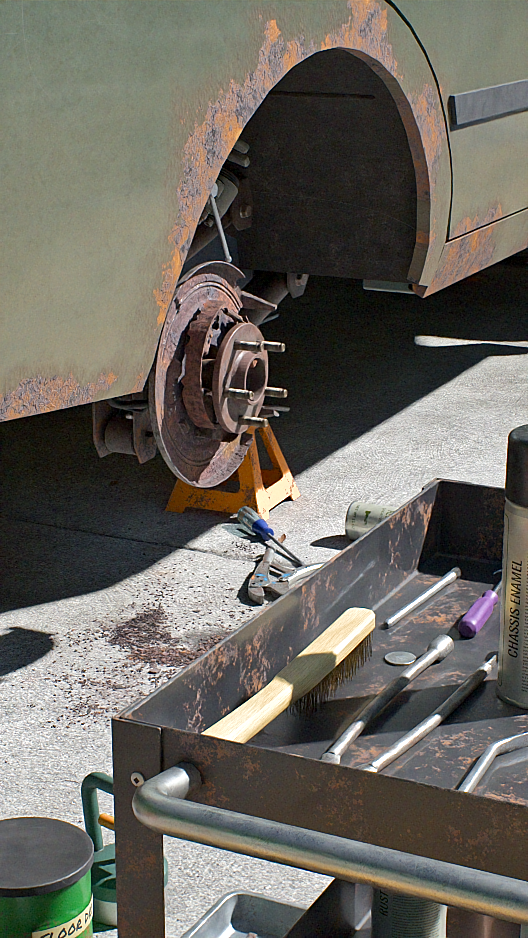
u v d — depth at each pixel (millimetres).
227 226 2732
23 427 3590
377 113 2529
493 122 2781
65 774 2086
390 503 3098
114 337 1822
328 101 2540
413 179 2614
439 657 1326
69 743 2167
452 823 984
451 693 1277
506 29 2762
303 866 946
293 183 2716
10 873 1588
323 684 1277
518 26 2814
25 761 2120
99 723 2223
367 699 1267
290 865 953
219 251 2899
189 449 2367
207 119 1904
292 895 1820
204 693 1173
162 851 1082
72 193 1683
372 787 1002
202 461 2407
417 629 1396
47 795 2035
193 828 973
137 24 1747
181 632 2517
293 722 1230
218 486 3196
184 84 1848
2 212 1583
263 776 1035
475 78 2663
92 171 1709
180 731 1054
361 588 1410
